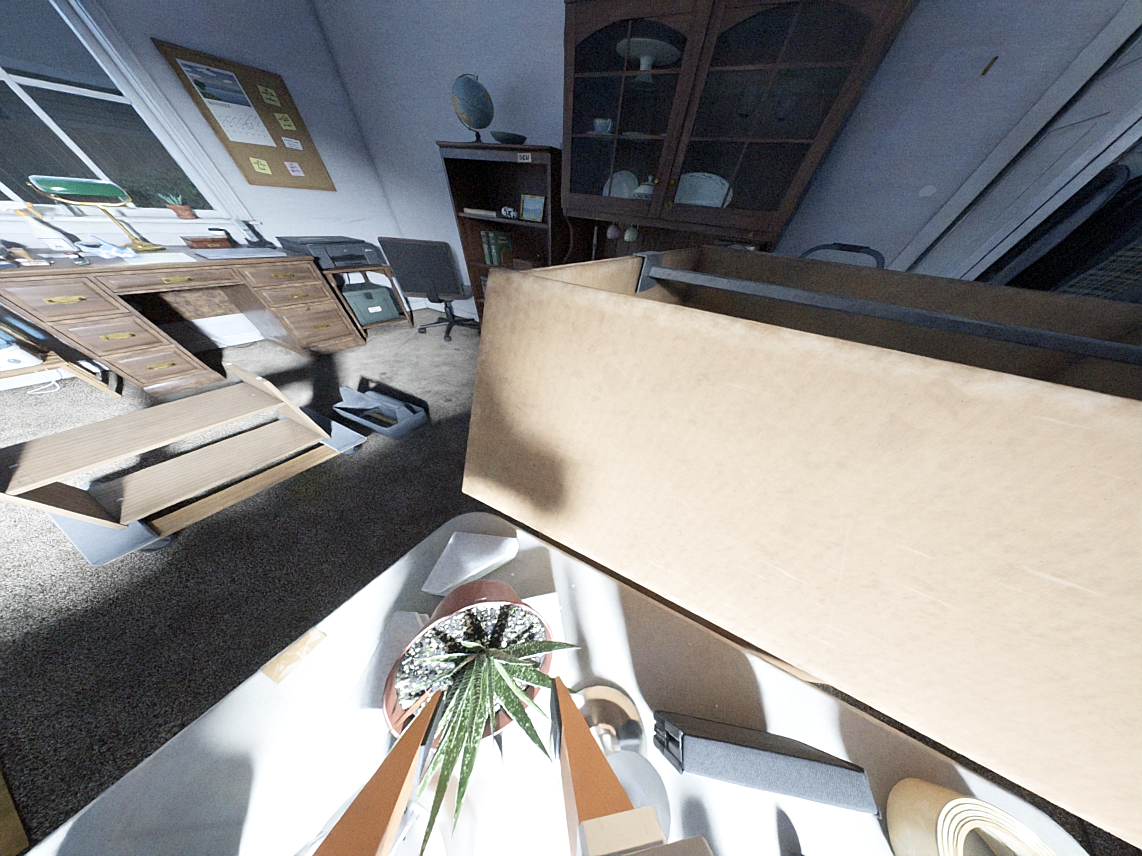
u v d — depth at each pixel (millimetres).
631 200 1335
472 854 163
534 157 1409
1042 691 144
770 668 329
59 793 577
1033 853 219
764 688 314
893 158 1119
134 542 851
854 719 301
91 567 895
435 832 153
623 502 211
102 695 687
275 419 1501
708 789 255
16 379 1506
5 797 566
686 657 330
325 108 1869
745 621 207
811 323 536
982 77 934
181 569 915
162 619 810
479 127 1540
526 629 214
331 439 1257
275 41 1606
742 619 208
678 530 200
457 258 2468
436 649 193
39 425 1329
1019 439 113
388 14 1517
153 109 1450
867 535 149
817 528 159
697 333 147
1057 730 148
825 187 1249
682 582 218
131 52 1321
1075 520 115
